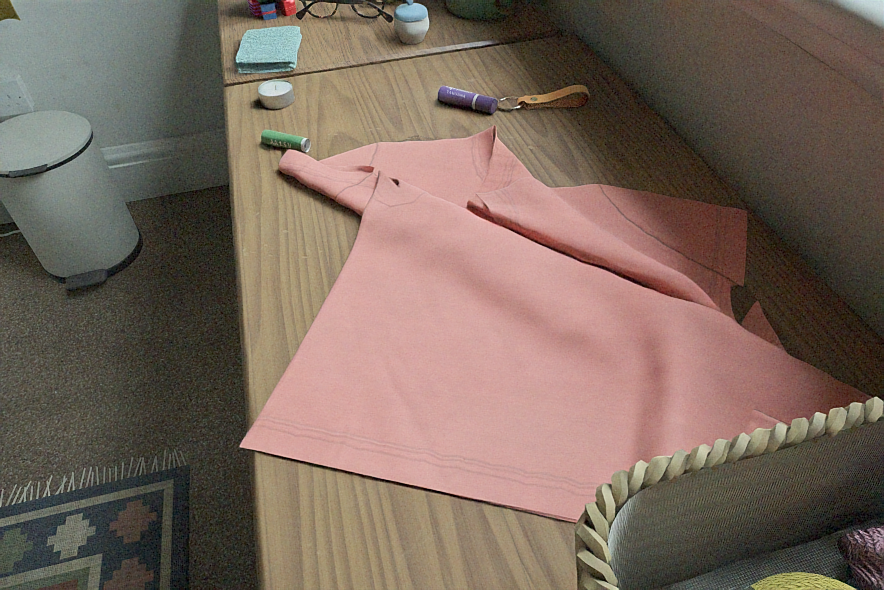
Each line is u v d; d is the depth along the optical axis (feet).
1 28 5.003
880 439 1.024
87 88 5.471
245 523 3.893
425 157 2.112
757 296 1.642
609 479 1.291
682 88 2.236
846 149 1.620
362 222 1.850
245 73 2.658
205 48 5.503
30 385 4.679
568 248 1.700
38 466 4.209
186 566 3.710
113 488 4.062
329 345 1.560
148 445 4.296
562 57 2.604
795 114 1.760
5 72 5.221
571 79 2.473
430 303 1.649
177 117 5.846
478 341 1.555
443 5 3.093
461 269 1.694
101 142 5.818
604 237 1.682
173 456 4.227
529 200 1.858
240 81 2.637
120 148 5.871
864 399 1.370
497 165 2.031
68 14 5.059
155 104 5.714
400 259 1.761
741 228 1.819
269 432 1.392
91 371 4.754
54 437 4.362
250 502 3.988
